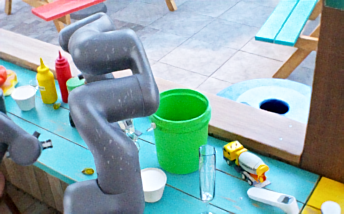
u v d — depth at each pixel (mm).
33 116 1633
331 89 1145
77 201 841
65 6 3829
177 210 1225
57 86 1795
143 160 1403
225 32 4270
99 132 809
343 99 1138
